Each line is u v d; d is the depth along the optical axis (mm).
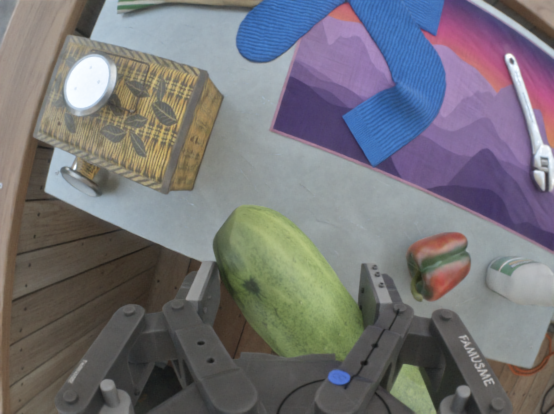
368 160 484
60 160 522
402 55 468
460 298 482
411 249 444
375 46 475
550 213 460
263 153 496
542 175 446
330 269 170
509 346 477
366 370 98
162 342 135
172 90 389
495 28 454
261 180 498
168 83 390
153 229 513
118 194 516
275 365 111
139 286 1376
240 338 1533
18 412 637
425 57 465
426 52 465
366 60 477
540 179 446
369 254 491
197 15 494
